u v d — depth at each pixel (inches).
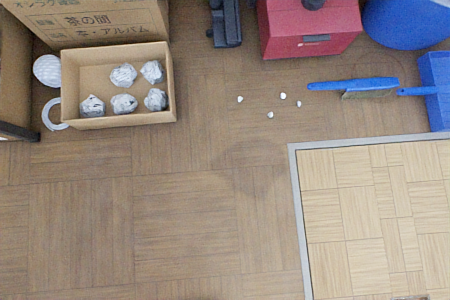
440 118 33.16
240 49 36.11
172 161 33.73
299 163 33.89
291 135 34.41
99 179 33.29
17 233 32.21
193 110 34.76
